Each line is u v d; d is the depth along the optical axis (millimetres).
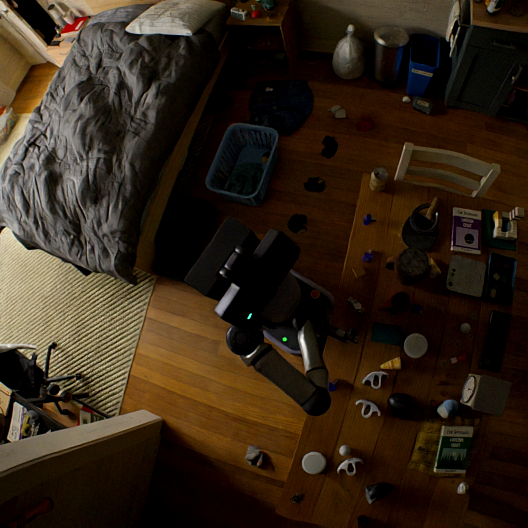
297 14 2313
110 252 1923
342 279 1370
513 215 1197
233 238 979
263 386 2019
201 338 2170
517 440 1615
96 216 1870
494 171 1158
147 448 1920
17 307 2536
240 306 695
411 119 2301
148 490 1948
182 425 2039
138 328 2266
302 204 2281
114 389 2192
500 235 1236
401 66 2228
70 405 2212
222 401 2038
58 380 2158
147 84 2019
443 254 1315
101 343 2287
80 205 1880
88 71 2254
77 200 1876
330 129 2395
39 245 2131
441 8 1849
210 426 2007
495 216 1269
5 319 2536
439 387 1183
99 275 2445
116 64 2205
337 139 2363
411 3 1899
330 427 1225
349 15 2185
